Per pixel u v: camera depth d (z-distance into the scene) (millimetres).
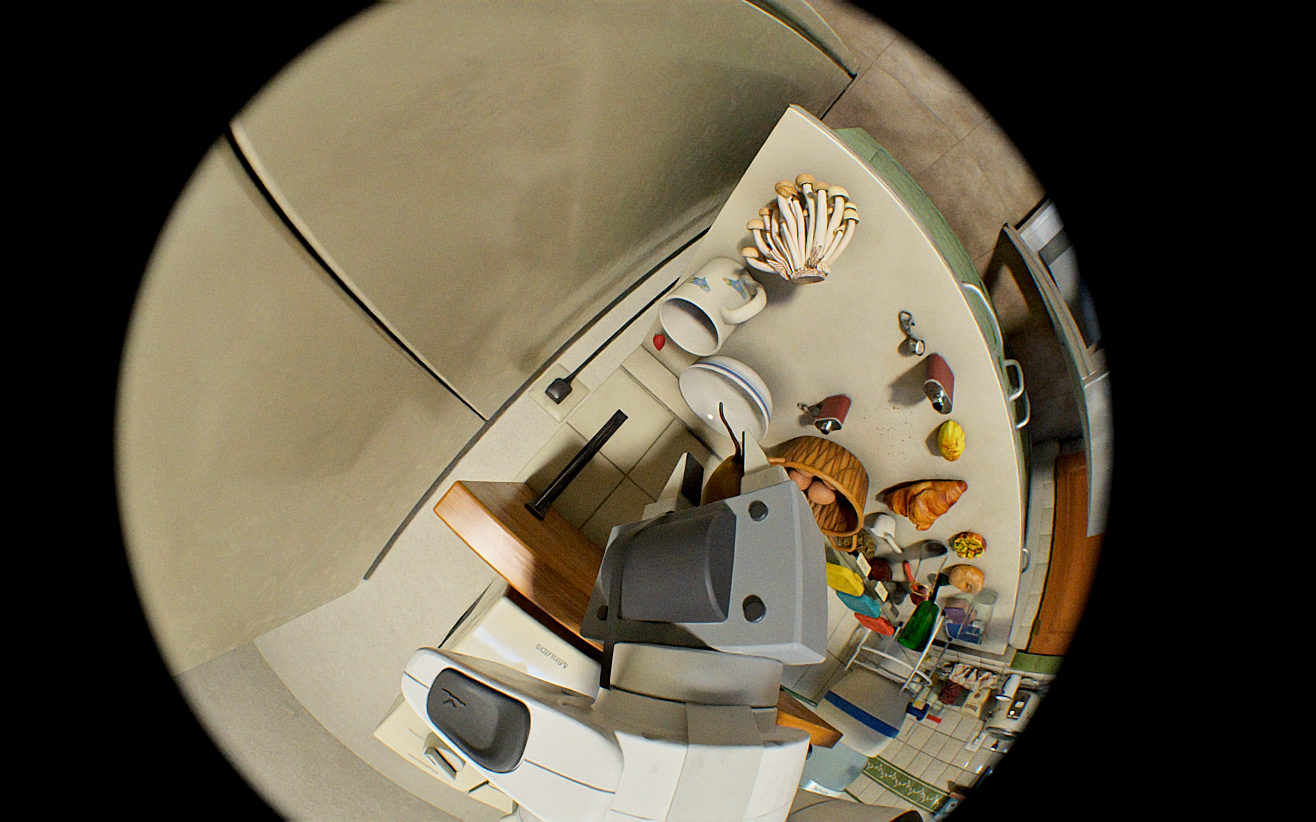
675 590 80
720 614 73
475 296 228
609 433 572
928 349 181
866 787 351
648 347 584
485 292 236
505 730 51
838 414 307
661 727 56
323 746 257
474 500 178
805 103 260
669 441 591
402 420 264
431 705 53
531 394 556
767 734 54
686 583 78
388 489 326
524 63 66
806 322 288
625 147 192
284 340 92
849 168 123
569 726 52
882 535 397
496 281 236
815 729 193
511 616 184
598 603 114
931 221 248
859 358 263
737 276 285
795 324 303
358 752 336
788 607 64
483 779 150
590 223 272
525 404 560
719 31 71
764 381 422
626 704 66
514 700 57
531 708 56
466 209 144
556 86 94
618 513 558
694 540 83
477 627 179
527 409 559
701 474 166
